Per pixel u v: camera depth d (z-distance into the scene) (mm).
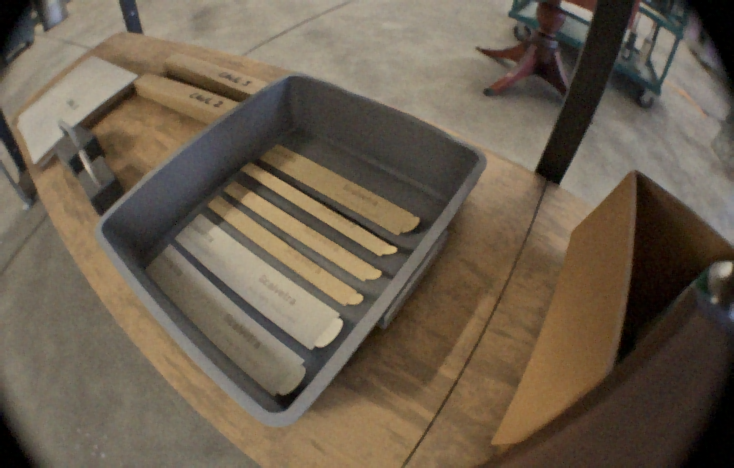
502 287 453
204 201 520
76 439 515
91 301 724
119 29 1846
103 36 1823
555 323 332
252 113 528
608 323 232
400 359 400
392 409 366
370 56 1347
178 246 476
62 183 562
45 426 509
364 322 321
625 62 1325
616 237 293
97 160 523
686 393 98
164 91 658
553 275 462
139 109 689
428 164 511
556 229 508
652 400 111
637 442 125
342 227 484
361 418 360
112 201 512
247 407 273
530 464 181
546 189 555
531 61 1183
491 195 543
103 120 678
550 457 168
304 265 459
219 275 450
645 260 377
